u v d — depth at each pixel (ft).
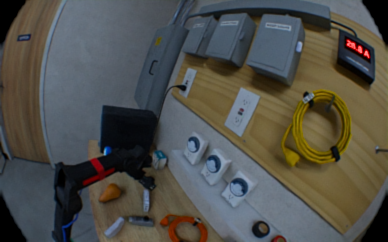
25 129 1.831
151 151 2.941
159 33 2.867
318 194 0.674
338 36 0.488
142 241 1.067
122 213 1.329
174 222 1.453
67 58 2.238
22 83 1.314
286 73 0.853
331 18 0.482
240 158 1.486
